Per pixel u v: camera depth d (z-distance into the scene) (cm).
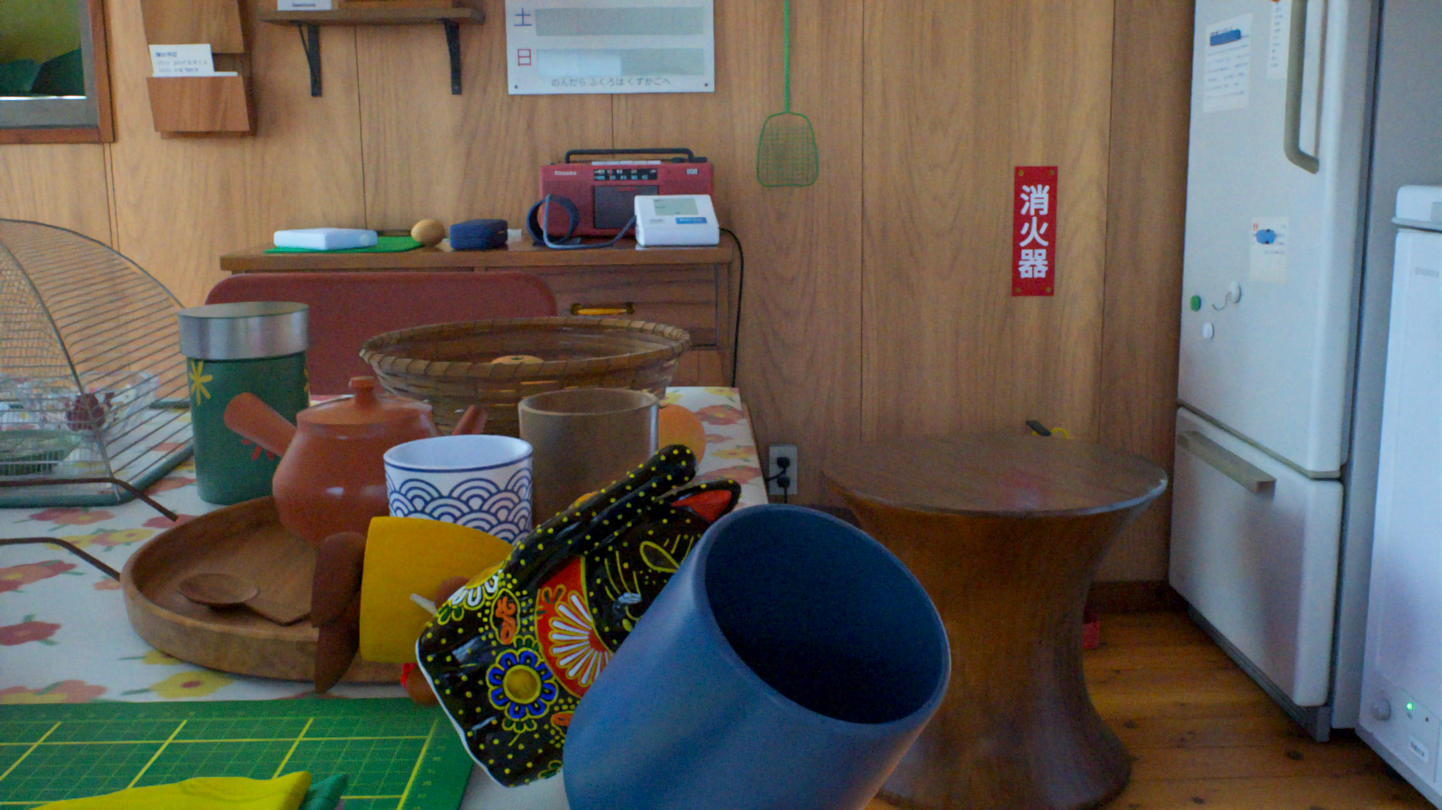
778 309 266.4
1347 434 208.7
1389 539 199.5
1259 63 224.4
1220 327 243.4
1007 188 263.2
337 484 73.4
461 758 52.8
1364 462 208.3
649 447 72.1
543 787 51.1
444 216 261.7
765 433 270.8
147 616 64.2
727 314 228.1
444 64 256.6
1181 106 261.2
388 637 51.6
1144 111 261.2
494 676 45.8
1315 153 204.6
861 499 192.3
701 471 98.1
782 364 268.4
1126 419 272.0
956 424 271.4
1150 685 241.7
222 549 78.3
